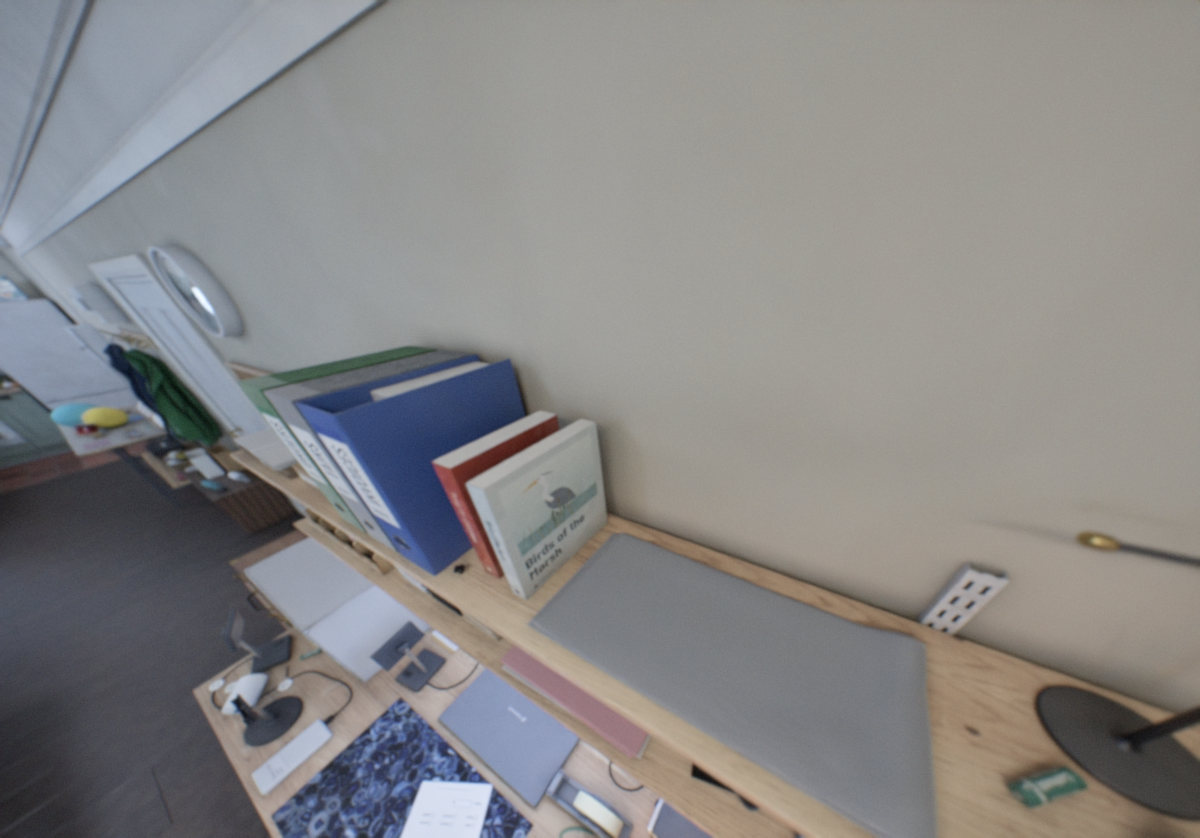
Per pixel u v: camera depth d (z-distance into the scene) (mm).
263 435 813
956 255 231
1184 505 241
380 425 360
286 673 1014
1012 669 342
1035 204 204
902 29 195
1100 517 268
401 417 377
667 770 475
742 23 223
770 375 335
